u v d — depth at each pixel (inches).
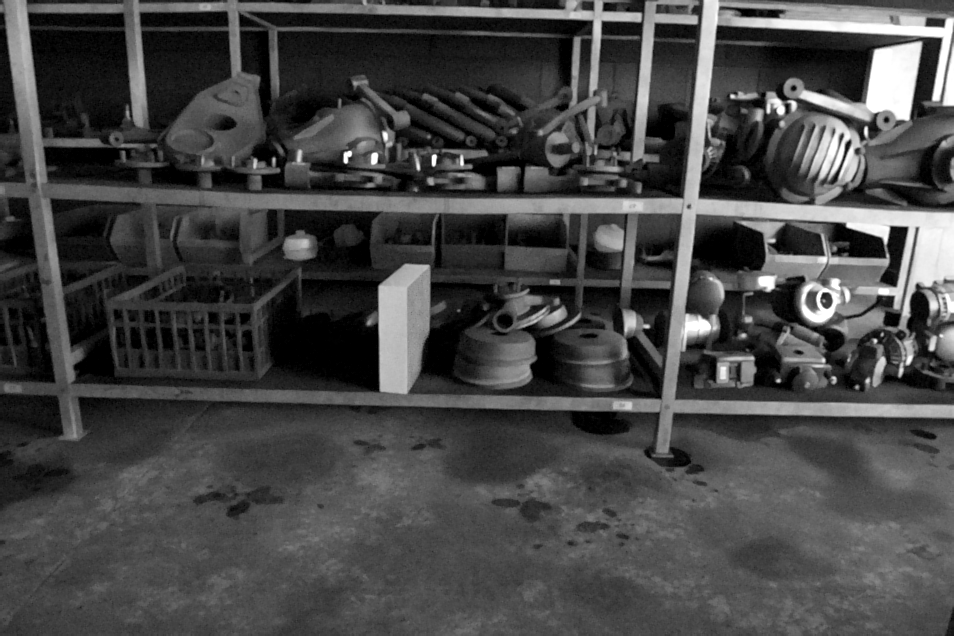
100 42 142.50
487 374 72.24
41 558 52.04
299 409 81.17
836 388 75.05
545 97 145.77
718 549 56.00
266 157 76.83
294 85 145.09
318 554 54.02
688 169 64.02
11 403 80.05
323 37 142.40
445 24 131.97
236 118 78.14
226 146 73.72
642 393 72.29
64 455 68.21
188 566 51.93
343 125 75.43
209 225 144.58
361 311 87.64
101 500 60.43
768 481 67.21
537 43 142.73
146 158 67.94
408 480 65.77
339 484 64.65
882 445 75.54
